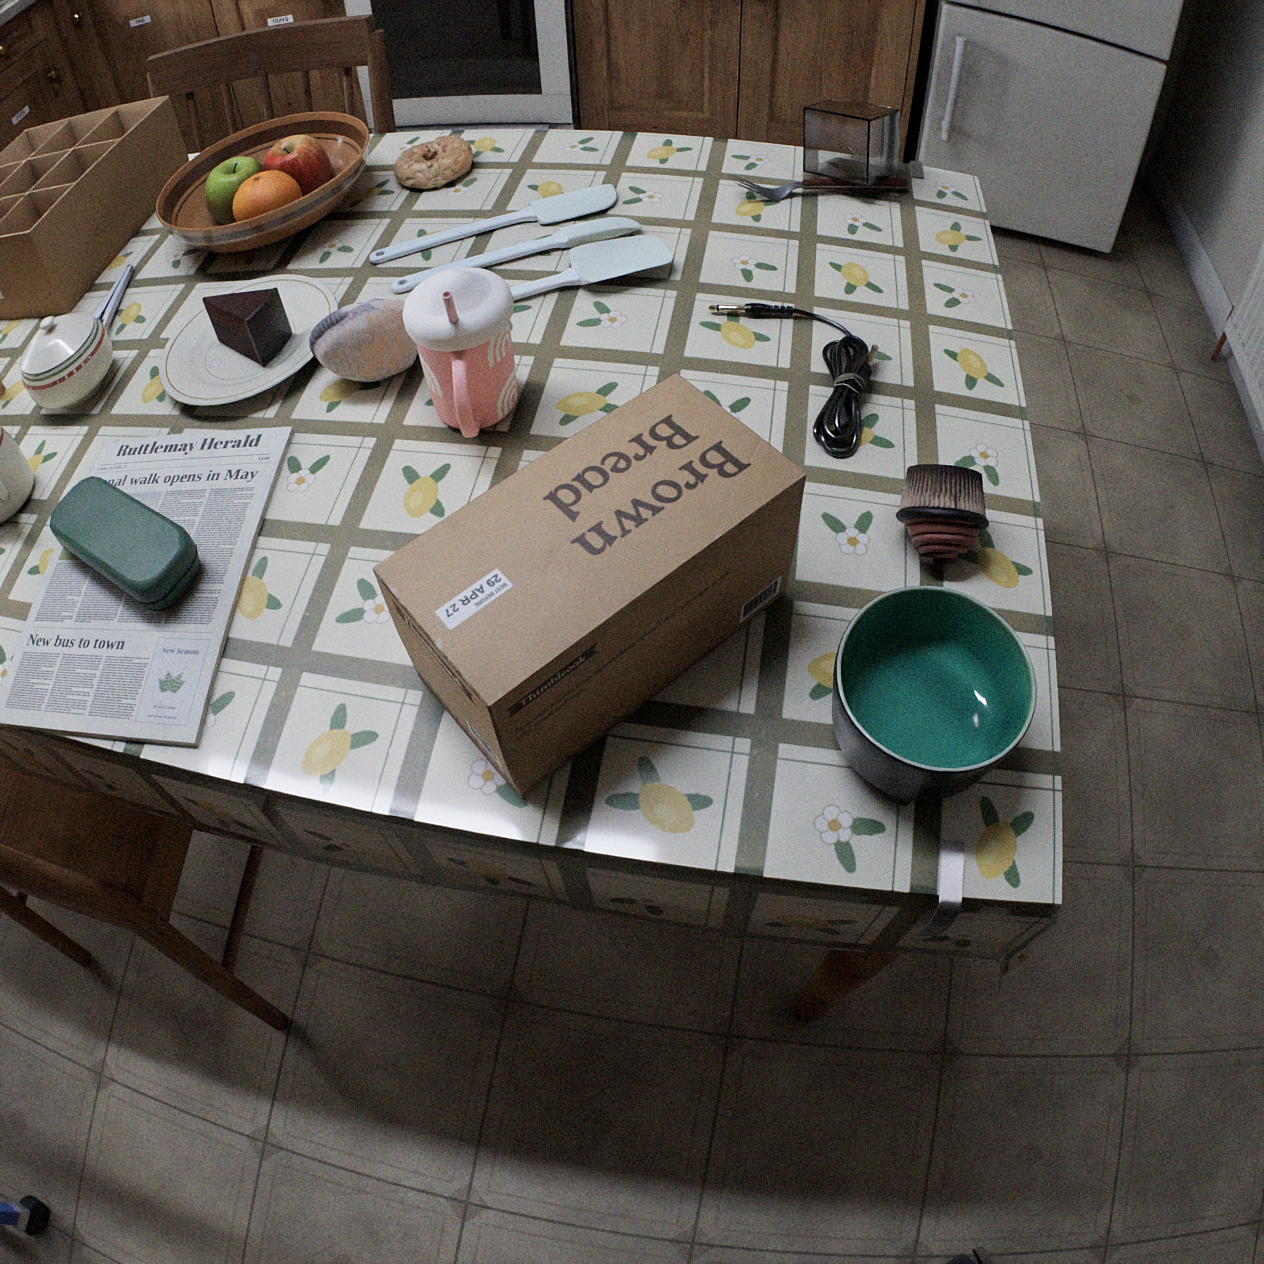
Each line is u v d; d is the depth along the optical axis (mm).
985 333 765
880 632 556
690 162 915
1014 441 693
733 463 522
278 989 1192
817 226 846
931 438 696
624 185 890
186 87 1034
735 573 539
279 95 2003
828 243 834
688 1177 1058
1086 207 1901
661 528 499
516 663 459
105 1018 1151
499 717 461
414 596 481
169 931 855
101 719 574
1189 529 1585
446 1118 1102
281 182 818
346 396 733
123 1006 1163
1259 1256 879
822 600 620
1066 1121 1058
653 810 545
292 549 651
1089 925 1209
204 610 619
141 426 735
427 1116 1103
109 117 889
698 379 729
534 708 480
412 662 574
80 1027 1139
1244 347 1626
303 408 729
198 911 1250
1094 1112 1059
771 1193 1041
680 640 549
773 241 831
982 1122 1072
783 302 784
